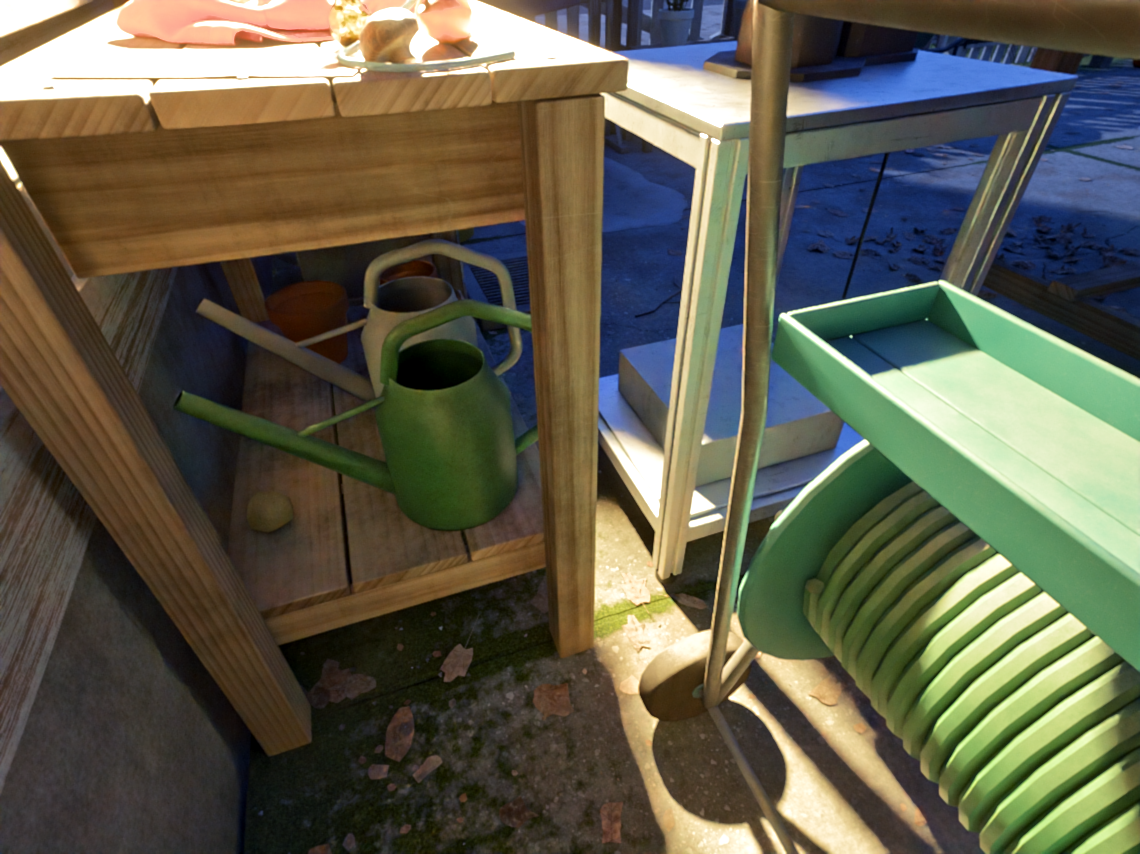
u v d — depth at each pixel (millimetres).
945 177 2851
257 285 1374
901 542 552
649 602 1096
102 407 528
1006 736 464
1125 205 2516
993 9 219
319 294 1277
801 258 2213
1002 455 382
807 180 2875
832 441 1163
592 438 739
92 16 1089
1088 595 292
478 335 1354
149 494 590
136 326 860
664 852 804
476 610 1089
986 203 860
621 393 1326
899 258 2193
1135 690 426
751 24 796
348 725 938
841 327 483
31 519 536
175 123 430
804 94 734
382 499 965
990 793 471
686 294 784
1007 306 1906
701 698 898
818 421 1112
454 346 887
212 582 678
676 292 2010
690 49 1010
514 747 907
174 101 423
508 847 811
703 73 851
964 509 345
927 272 2101
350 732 929
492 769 884
